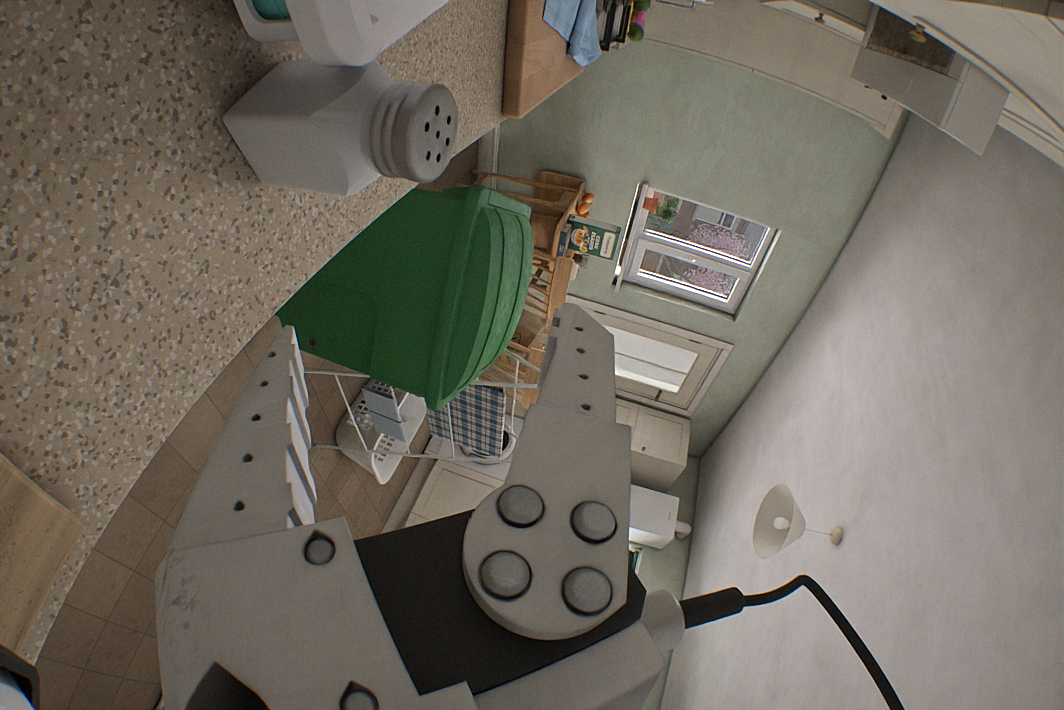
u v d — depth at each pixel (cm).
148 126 10.3
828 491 178.6
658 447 354.0
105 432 11.9
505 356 235.0
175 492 101.2
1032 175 72.1
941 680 66.5
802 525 154.3
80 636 59.5
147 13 7.8
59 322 9.1
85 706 53.4
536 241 292.9
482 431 167.1
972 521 83.8
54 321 8.9
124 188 10.4
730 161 215.6
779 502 171.8
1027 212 76.6
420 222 89.8
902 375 144.7
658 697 261.7
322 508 198.1
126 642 77.0
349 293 101.0
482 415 158.7
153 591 91.5
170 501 99.3
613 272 297.1
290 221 20.5
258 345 129.0
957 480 96.7
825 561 158.8
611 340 10.8
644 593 5.4
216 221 15.6
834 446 186.4
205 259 15.7
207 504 5.4
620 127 223.4
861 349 183.6
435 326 95.0
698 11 132.9
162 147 11.4
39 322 8.2
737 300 288.0
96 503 11.5
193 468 108.3
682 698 230.8
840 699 104.5
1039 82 23.2
